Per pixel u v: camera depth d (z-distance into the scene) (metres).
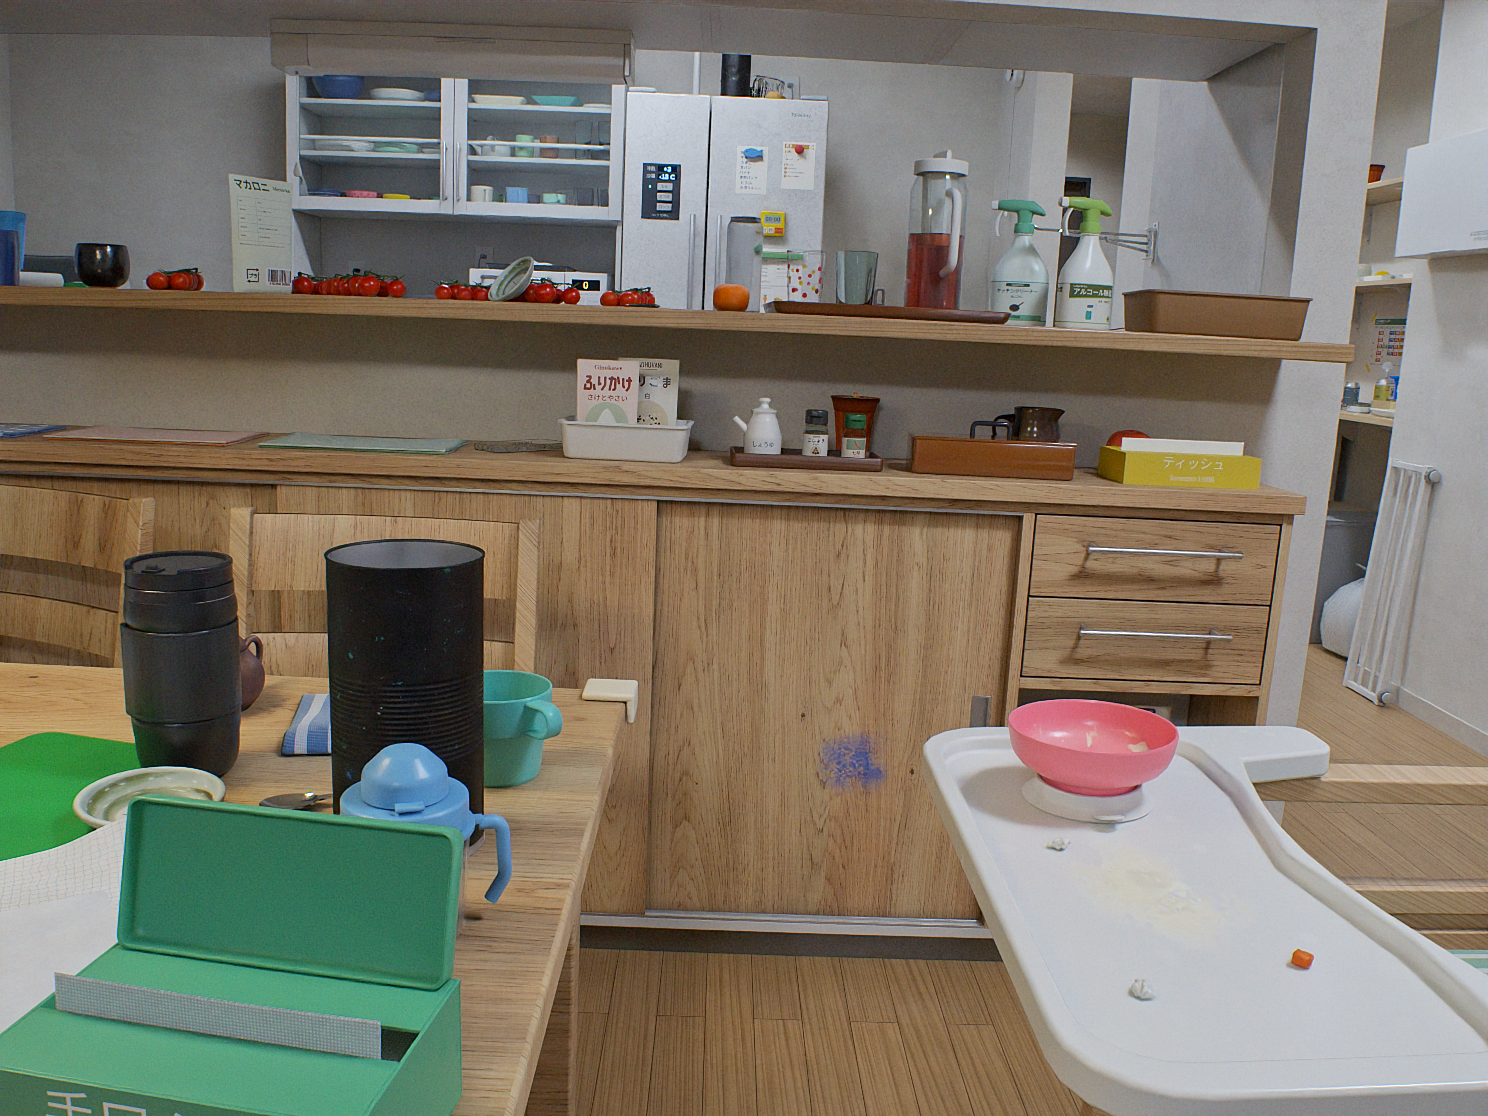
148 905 0.538
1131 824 0.836
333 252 4.453
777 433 1.878
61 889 0.691
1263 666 1.888
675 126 3.734
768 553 1.865
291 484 1.812
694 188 3.772
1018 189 4.064
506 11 2.137
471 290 2.057
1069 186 6.860
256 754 0.932
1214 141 2.383
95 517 1.661
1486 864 2.468
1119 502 1.816
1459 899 0.987
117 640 1.609
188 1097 0.427
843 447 1.896
